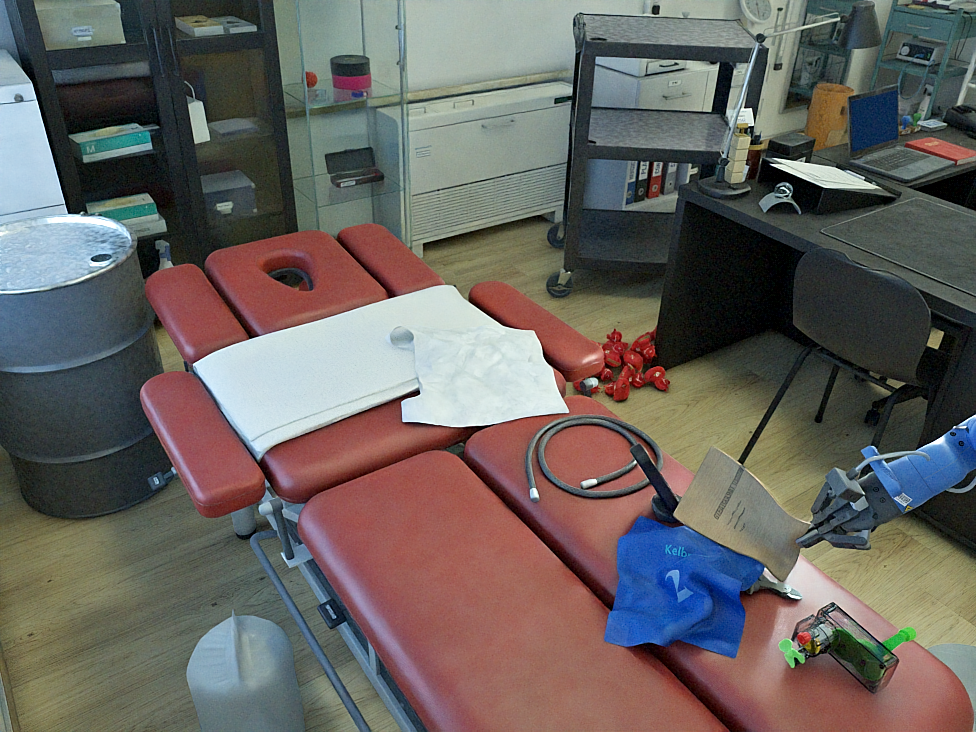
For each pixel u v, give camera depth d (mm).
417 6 3491
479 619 1275
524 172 3986
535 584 1340
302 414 1675
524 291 3587
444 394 1754
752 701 1175
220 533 2313
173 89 2803
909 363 2119
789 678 1202
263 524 2347
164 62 2748
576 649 1233
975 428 1193
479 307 2162
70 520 2340
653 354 2997
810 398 2952
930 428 2279
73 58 2593
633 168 4107
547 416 1731
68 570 2184
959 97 4972
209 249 3145
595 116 3520
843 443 2735
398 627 1267
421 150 3550
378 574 1351
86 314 2063
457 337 1933
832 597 1335
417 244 3796
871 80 5386
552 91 3873
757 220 2455
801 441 2738
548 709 1147
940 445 1225
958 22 4856
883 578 2235
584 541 1434
